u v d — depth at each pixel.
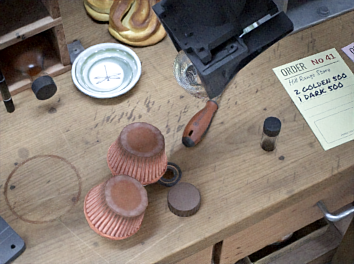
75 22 1.010
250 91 0.946
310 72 0.954
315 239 1.670
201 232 0.864
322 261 1.720
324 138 0.909
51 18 0.871
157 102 0.944
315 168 0.894
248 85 0.950
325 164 0.895
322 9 0.984
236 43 0.624
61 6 1.025
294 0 1.002
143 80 0.960
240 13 0.609
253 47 0.623
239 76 0.957
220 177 0.893
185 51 0.637
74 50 0.983
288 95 0.941
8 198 0.895
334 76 0.950
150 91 0.952
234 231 0.891
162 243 0.860
